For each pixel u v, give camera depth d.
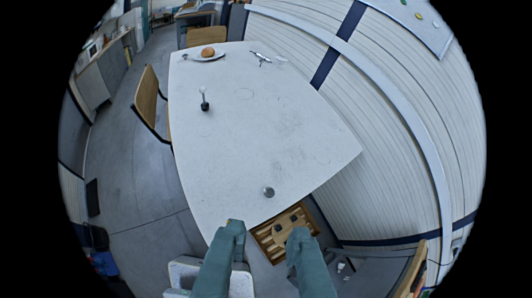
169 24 3.279
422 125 0.269
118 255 0.322
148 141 0.980
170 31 2.610
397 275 0.205
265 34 0.850
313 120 0.541
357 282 0.354
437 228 0.194
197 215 0.279
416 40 0.156
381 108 0.438
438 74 0.143
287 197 0.364
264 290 0.660
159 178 0.878
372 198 0.598
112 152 0.754
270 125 0.469
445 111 0.168
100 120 0.779
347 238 0.847
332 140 0.516
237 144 0.403
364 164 0.605
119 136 0.860
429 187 0.282
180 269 0.429
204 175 0.334
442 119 0.191
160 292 0.348
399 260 0.280
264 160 0.401
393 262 0.302
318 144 0.485
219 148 0.382
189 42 0.836
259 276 0.726
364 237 0.684
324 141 0.501
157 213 0.741
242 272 0.533
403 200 0.418
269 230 0.938
